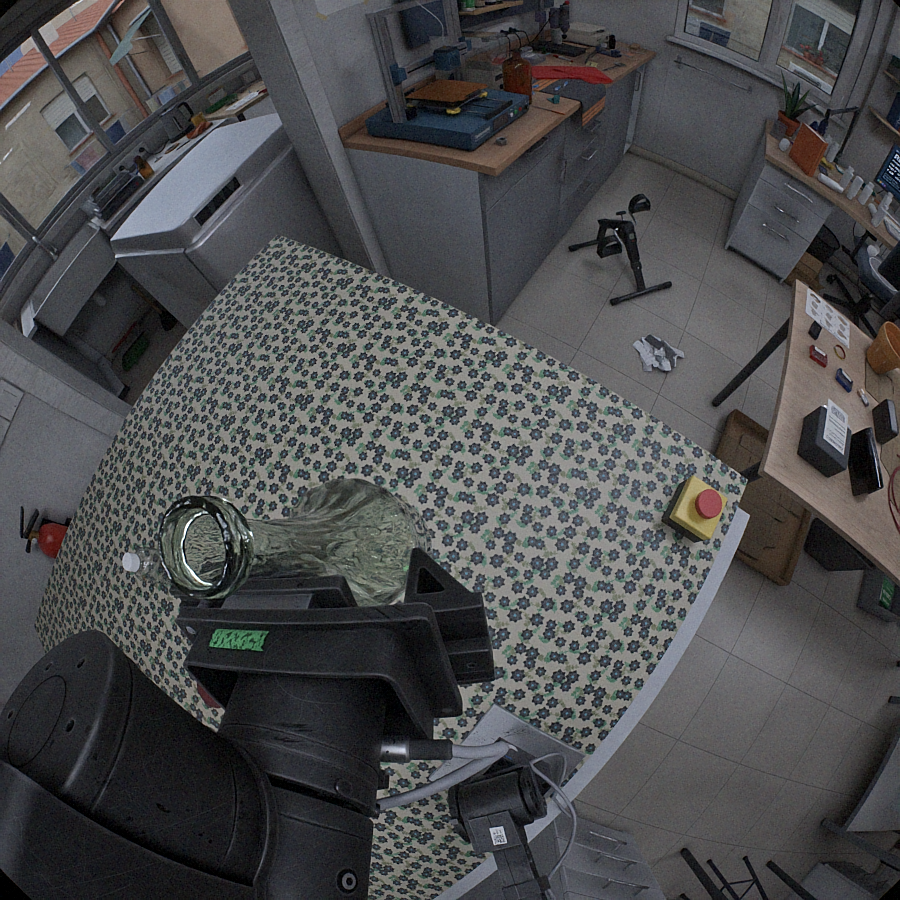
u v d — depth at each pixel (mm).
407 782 444
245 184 1007
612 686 465
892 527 566
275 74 745
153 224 920
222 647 111
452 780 109
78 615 577
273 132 1004
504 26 1107
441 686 131
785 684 1054
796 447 684
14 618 622
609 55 1239
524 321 1734
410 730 134
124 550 617
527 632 509
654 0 980
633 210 1581
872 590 1008
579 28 1263
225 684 124
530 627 510
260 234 1150
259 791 56
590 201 1983
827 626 1092
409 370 663
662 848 873
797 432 695
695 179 2014
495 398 629
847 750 802
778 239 1454
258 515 609
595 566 527
